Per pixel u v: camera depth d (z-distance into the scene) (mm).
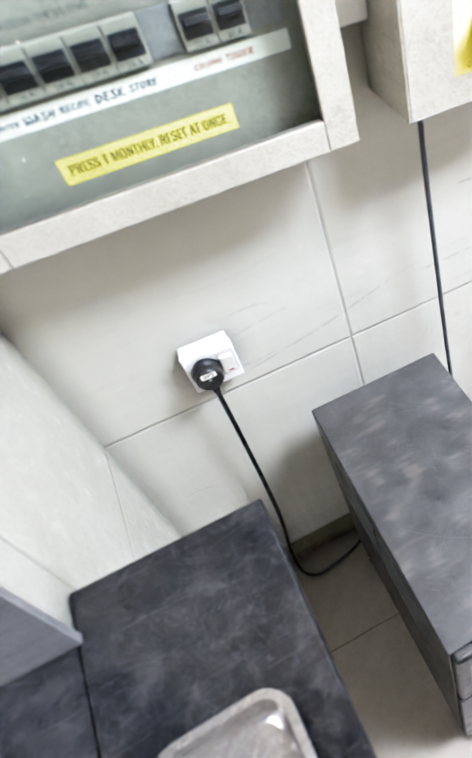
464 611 910
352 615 1567
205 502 1312
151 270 896
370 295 1143
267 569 650
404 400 1154
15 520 625
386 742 1388
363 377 1290
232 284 980
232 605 630
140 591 647
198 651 605
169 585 648
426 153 993
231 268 959
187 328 994
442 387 1166
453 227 1130
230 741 551
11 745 567
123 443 1091
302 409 1264
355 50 827
